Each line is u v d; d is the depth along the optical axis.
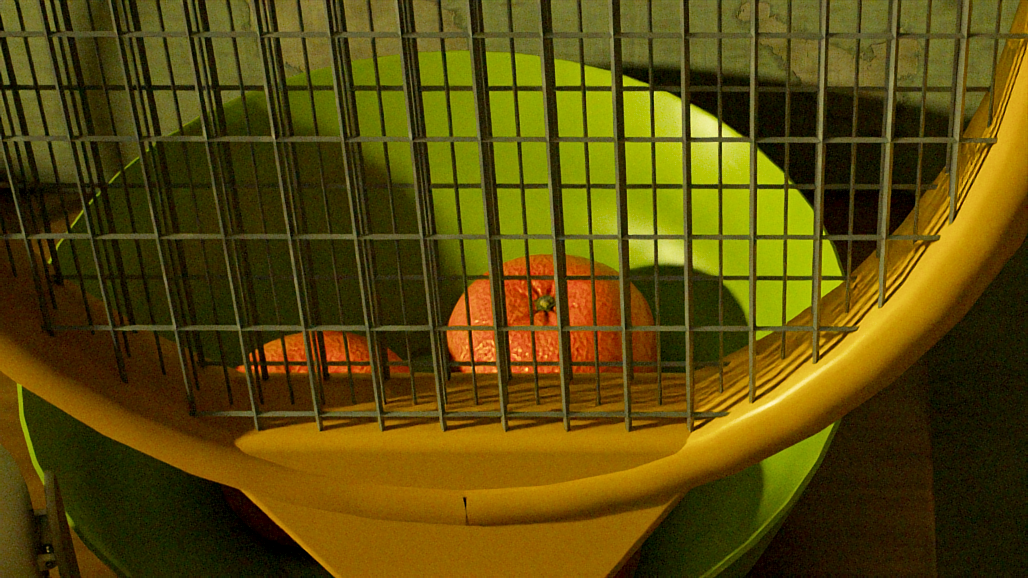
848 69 0.948
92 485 0.844
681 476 0.547
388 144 0.924
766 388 0.537
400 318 0.926
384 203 0.930
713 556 0.852
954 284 0.510
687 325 0.522
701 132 0.899
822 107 0.485
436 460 0.544
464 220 0.933
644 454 0.543
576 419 0.544
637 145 0.913
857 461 0.908
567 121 0.919
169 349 0.545
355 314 0.924
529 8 0.929
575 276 0.531
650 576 0.859
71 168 0.978
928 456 0.910
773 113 0.962
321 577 0.869
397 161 0.927
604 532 0.560
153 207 0.501
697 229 0.911
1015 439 1.079
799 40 0.939
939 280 0.509
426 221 0.512
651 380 0.551
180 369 0.544
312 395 0.536
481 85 0.489
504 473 0.547
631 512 0.555
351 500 0.551
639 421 0.544
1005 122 0.486
